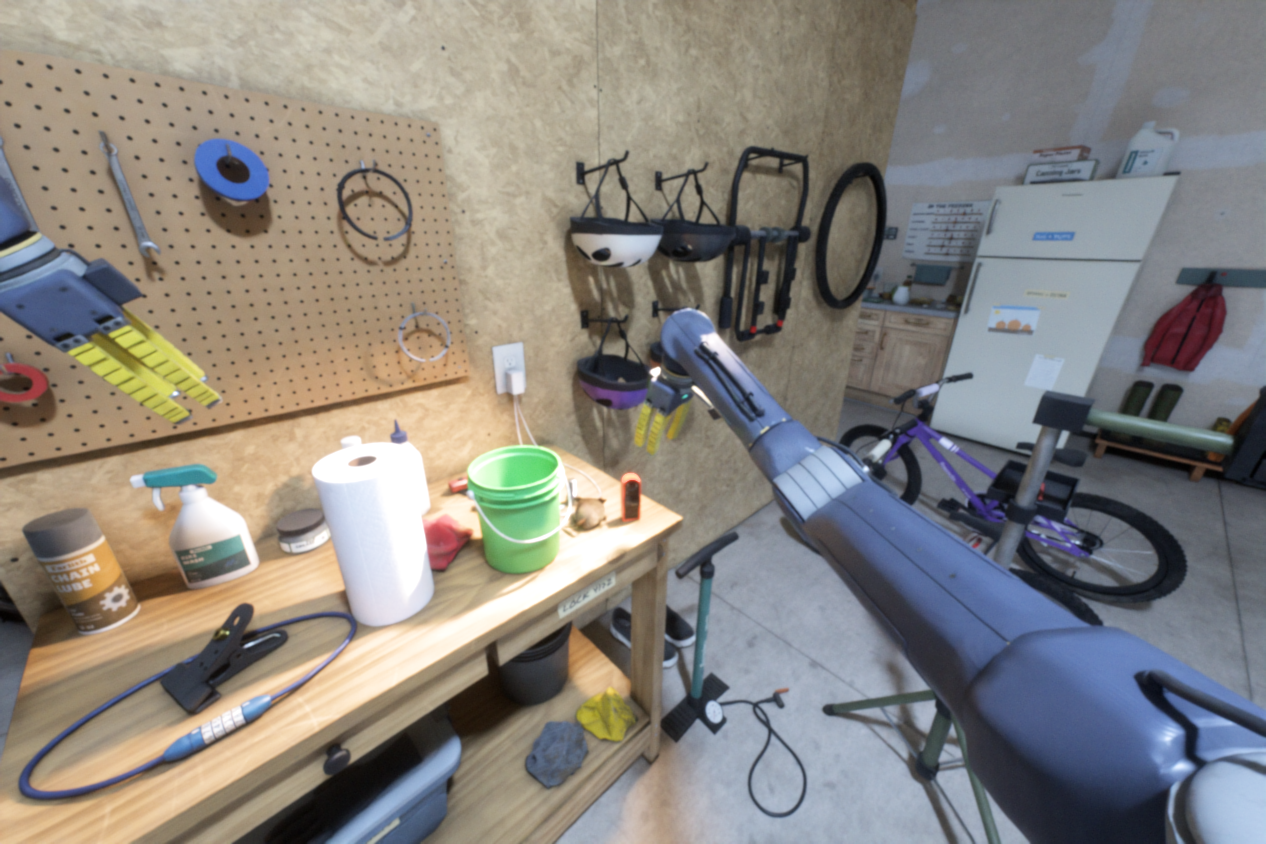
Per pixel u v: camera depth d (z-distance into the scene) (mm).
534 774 1154
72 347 430
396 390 1099
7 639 1796
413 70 948
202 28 753
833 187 2181
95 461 804
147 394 474
